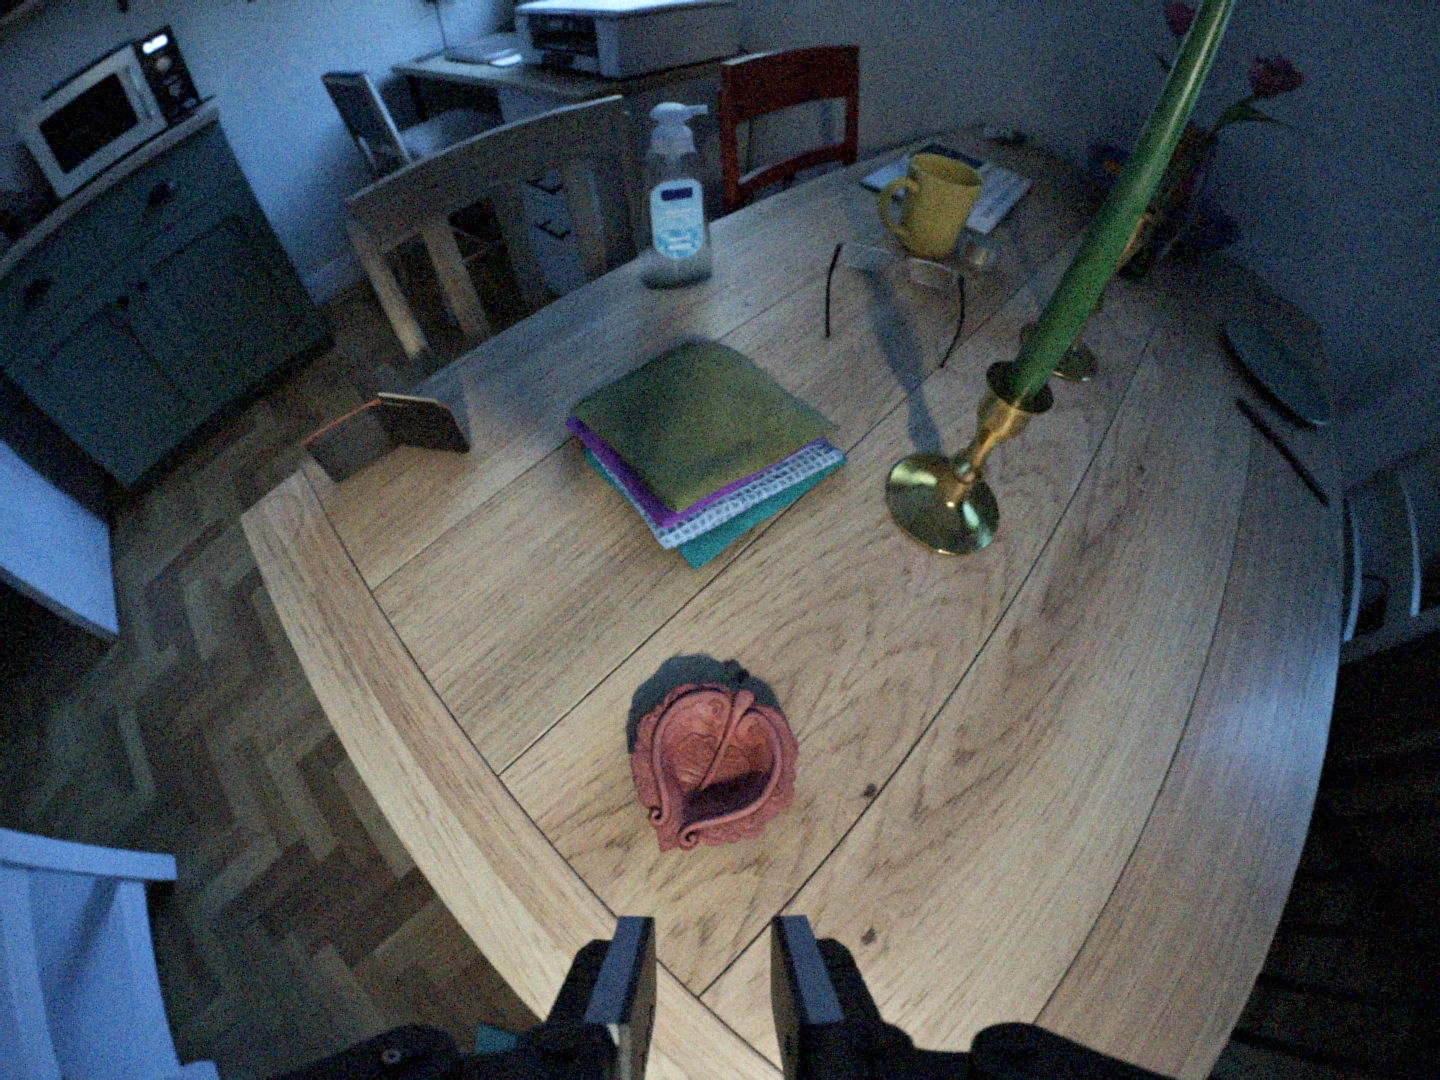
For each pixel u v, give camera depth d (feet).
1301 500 1.276
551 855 0.823
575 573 1.101
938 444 1.306
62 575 2.817
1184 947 0.689
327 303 5.640
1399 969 1.710
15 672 2.948
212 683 3.215
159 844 2.527
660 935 0.764
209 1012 1.988
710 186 4.367
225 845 2.631
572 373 1.408
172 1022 1.858
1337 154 1.378
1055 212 2.142
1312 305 1.995
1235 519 1.222
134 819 2.574
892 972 0.729
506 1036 2.251
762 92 2.310
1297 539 1.192
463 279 1.917
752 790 0.850
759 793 0.833
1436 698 1.447
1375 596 2.385
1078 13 1.969
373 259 1.555
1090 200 2.305
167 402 3.798
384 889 2.655
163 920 2.246
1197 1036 0.583
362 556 1.108
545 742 0.924
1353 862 2.410
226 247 3.477
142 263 2.888
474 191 1.737
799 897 0.799
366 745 0.897
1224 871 0.756
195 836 2.619
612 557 1.123
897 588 1.098
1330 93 1.199
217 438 4.499
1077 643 1.034
